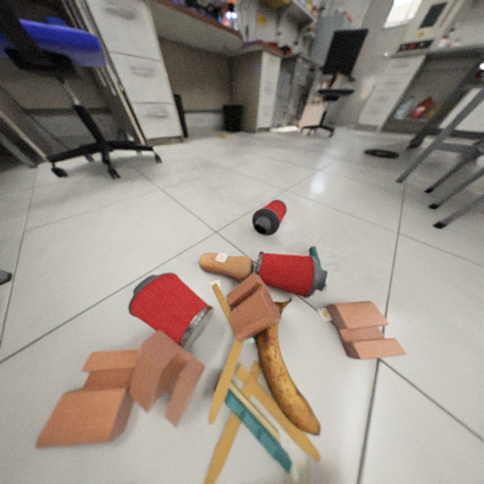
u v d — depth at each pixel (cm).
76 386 17.6
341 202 54.2
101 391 15.3
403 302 26.3
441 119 213.6
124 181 64.6
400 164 96.8
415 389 18.1
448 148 55.6
